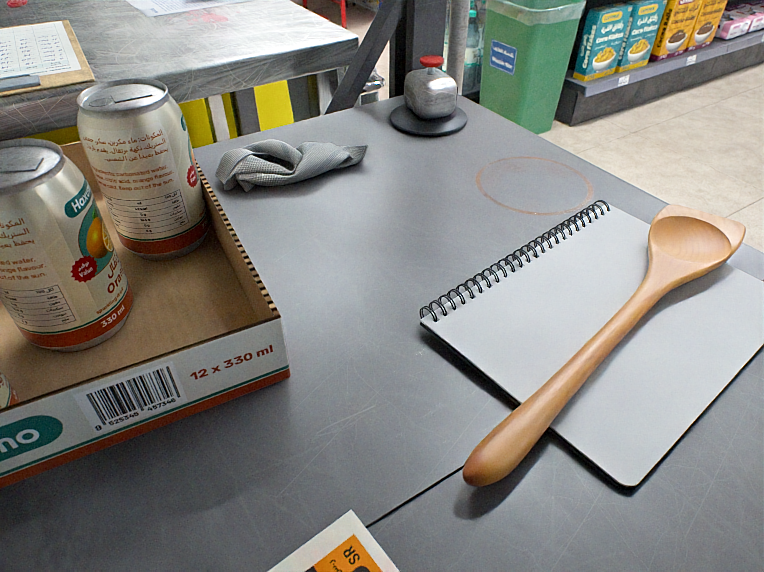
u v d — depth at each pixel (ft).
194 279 1.262
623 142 7.519
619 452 0.909
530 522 0.837
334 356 1.094
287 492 0.875
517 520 0.840
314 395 1.021
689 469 0.904
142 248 1.263
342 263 1.320
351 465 0.911
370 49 1.984
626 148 7.385
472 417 0.983
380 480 0.890
